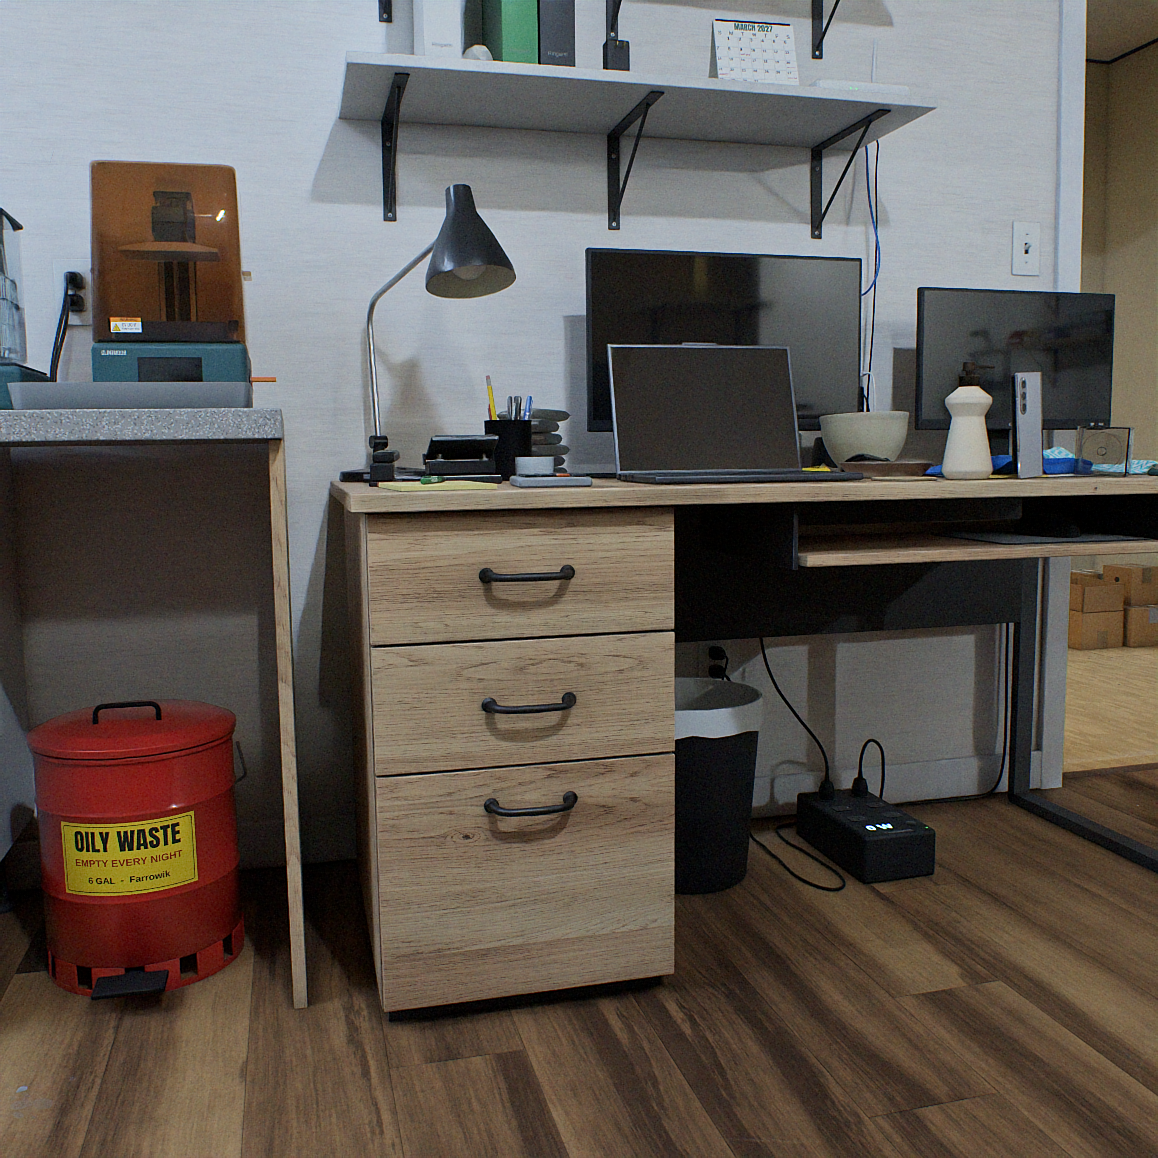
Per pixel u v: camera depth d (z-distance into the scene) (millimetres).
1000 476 1659
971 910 1853
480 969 1496
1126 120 4565
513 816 1442
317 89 1968
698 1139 1243
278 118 1956
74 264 1893
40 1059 1417
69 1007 1554
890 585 2261
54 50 1853
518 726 1473
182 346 1656
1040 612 2468
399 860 1452
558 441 2022
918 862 1993
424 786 1450
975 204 2321
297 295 1997
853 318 2084
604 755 1508
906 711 2407
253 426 1415
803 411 2078
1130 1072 1356
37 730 1627
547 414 1956
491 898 1489
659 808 1537
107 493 1951
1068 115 2338
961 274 2329
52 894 1596
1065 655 2478
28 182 1865
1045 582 2457
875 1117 1278
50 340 1901
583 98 1886
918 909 1862
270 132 1955
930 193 2292
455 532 1425
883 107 1947
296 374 2011
